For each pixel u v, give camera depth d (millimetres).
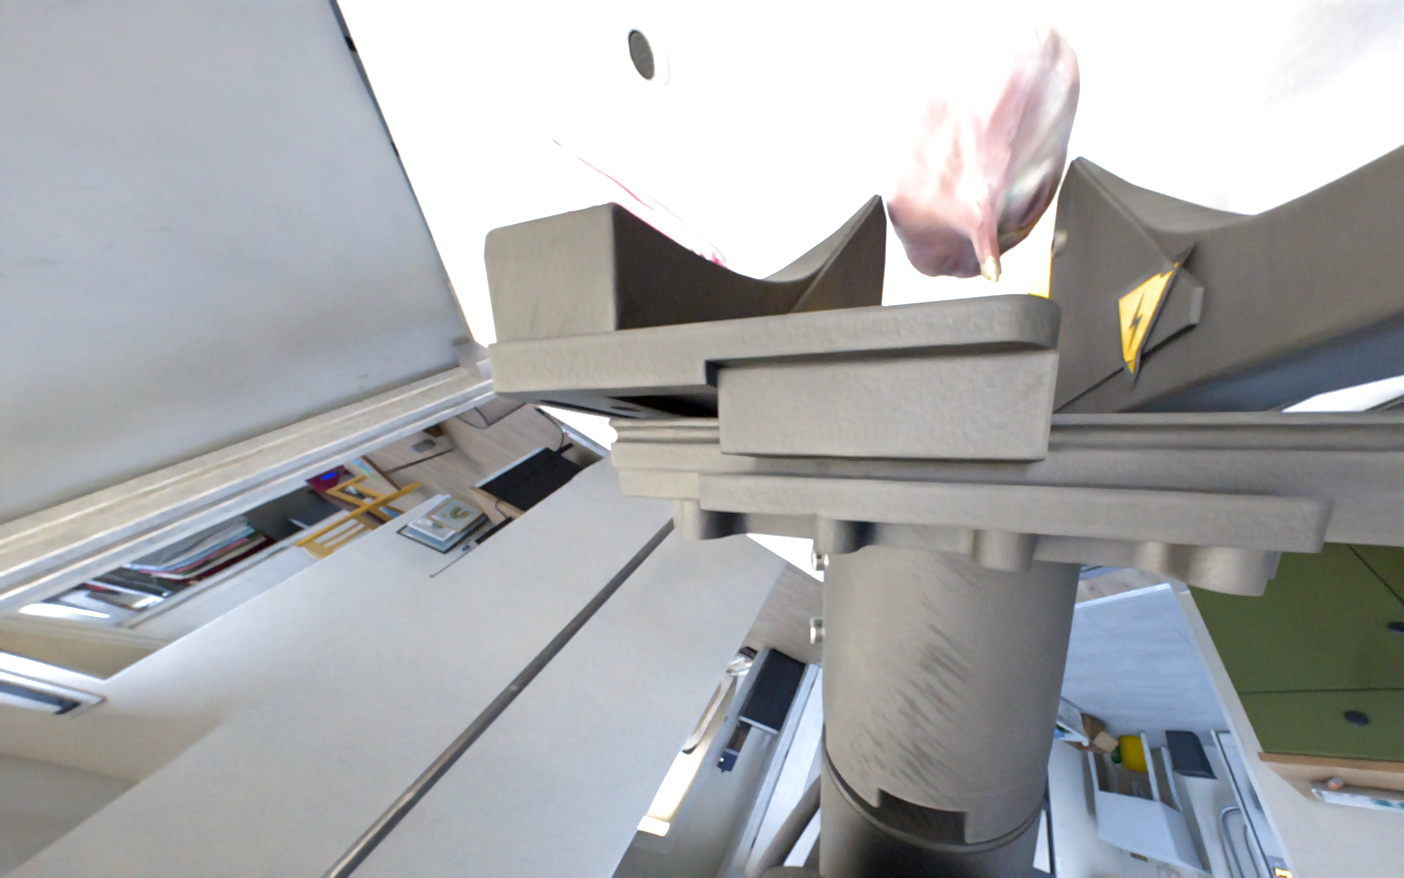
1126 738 3036
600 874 1084
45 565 286
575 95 266
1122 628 1843
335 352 394
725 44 225
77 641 2917
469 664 1113
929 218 97
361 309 390
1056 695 58
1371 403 270
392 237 373
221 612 3689
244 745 843
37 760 1963
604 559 1463
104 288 259
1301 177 201
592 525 1491
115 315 270
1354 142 188
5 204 216
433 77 283
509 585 1251
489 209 354
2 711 1965
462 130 307
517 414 1947
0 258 224
